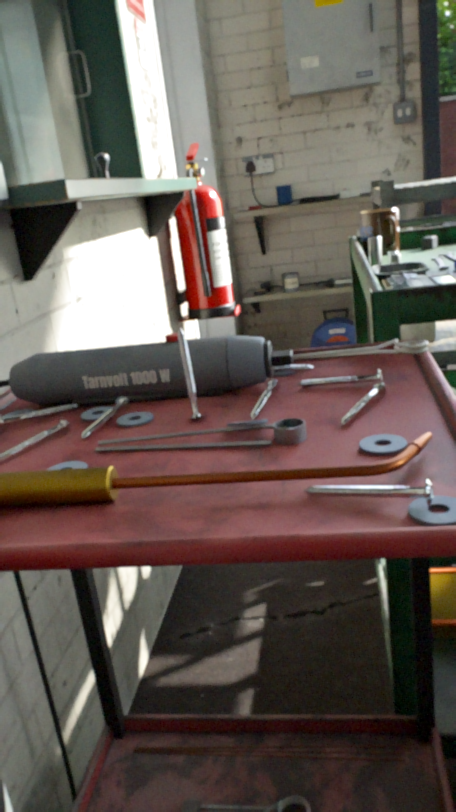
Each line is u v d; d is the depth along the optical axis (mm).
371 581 1689
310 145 3124
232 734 1008
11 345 989
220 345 695
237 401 683
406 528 378
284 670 1420
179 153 2921
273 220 3258
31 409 737
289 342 3446
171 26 2772
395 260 1211
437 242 1509
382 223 1425
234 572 1808
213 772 947
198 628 1594
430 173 3013
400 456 465
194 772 951
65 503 497
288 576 1757
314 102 3062
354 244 1369
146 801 915
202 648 1522
